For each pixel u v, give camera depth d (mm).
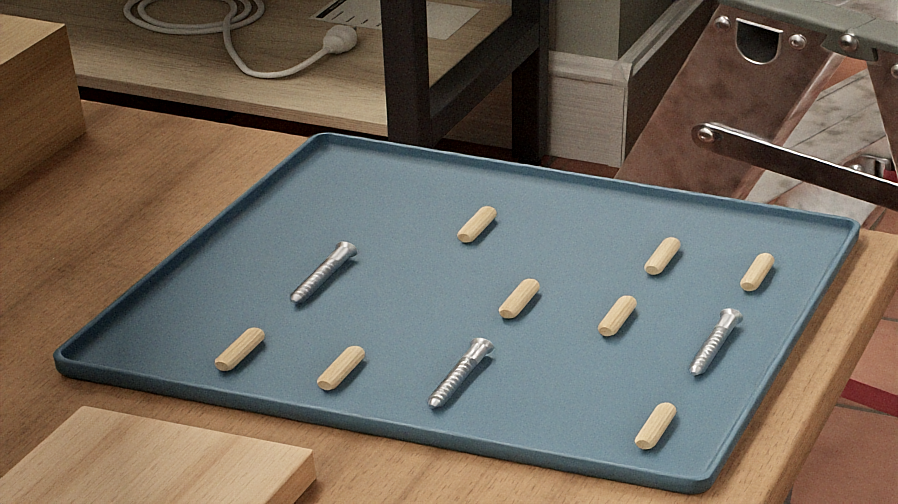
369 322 845
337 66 2278
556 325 851
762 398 809
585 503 751
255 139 985
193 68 2251
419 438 772
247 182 948
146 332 828
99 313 825
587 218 932
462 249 901
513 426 786
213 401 787
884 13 1382
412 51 2081
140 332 828
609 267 895
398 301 860
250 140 984
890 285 927
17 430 770
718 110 1420
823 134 1663
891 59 1311
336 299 859
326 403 792
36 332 828
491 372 818
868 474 2061
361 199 935
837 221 931
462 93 2247
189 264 876
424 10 2073
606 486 761
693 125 1441
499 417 791
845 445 2103
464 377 806
